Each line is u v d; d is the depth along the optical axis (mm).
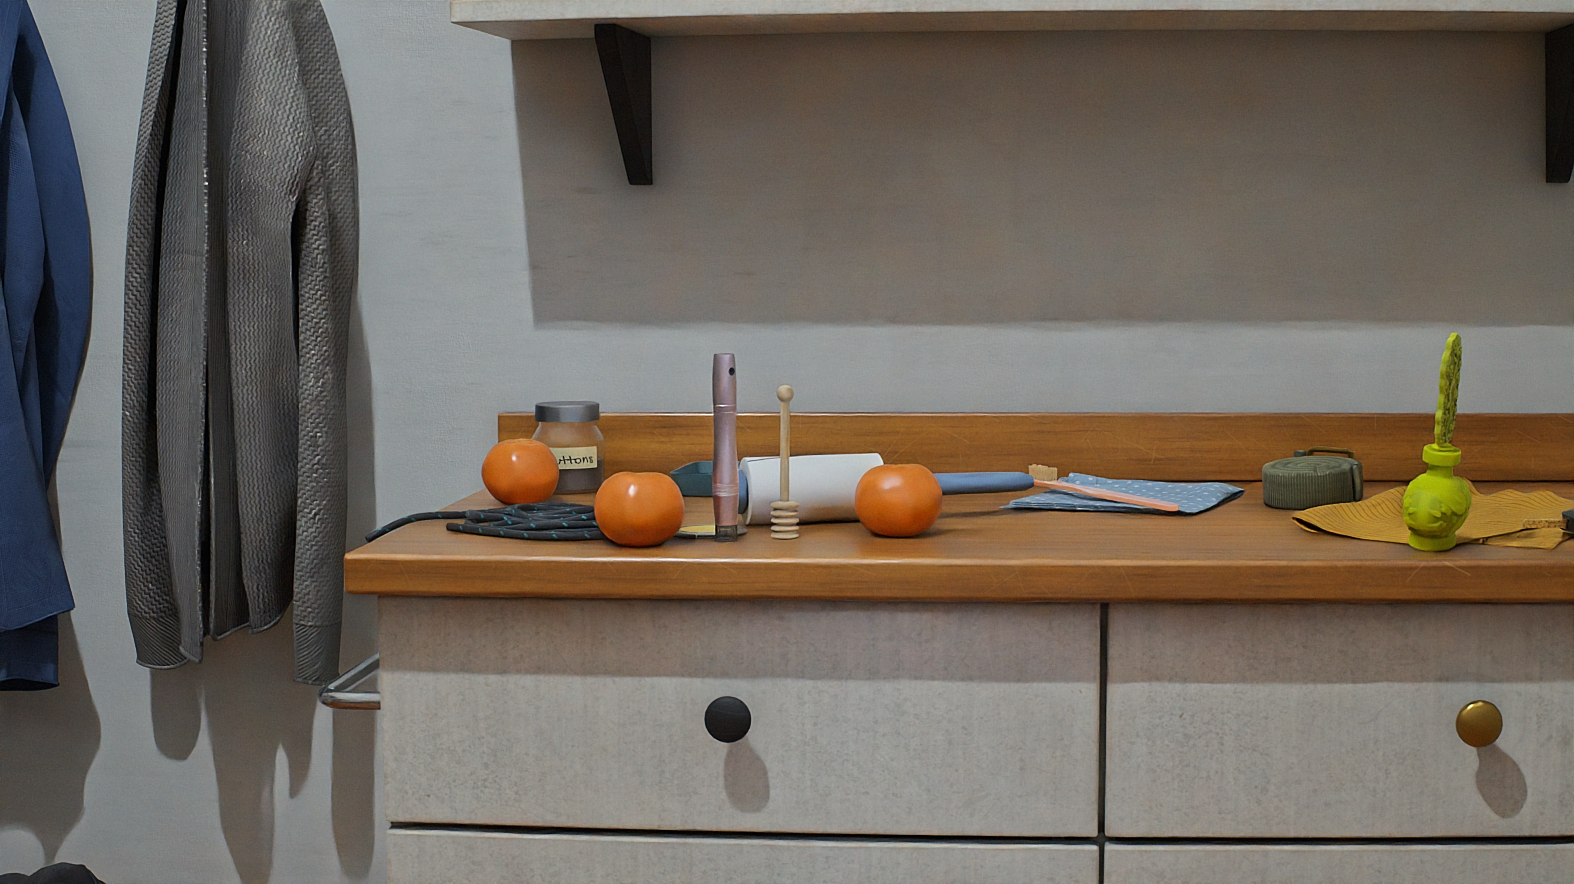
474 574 1700
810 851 1724
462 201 2178
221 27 2070
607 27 1978
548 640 1732
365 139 2183
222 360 2075
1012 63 2111
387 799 1757
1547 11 1852
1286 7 1875
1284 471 1909
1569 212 2066
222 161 2071
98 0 2201
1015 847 1707
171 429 2091
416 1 2166
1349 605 1664
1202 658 1679
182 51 2076
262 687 2242
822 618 1707
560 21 1958
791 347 2156
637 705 1728
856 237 2141
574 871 1745
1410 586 1626
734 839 1733
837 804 1718
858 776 1715
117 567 2248
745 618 1714
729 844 1730
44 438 2226
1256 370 2111
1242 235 2102
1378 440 2088
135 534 2132
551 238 2172
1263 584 1638
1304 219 2094
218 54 2066
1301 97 2085
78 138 2215
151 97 2050
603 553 1703
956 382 2142
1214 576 1641
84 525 2248
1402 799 1672
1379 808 1674
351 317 2200
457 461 2200
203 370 2033
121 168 2213
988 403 2141
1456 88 2068
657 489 1722
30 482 2124
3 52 2109
